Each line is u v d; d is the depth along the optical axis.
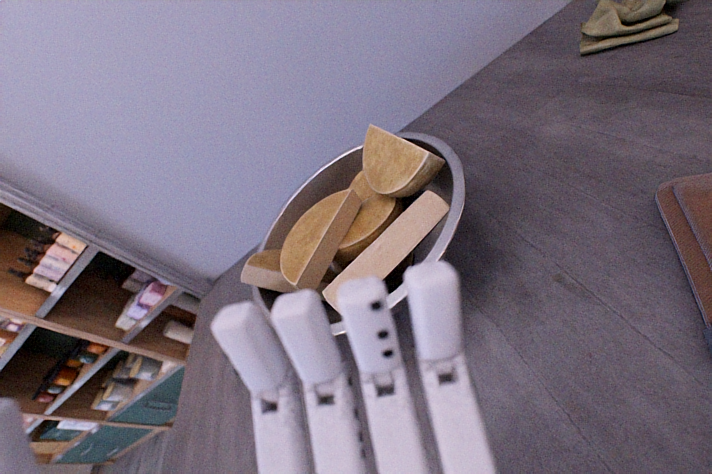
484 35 0.469
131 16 0.326
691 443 0.126
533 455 0.165
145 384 1.213
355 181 0.375
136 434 1.479
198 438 0.374
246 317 0.069
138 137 0.426
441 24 0.440
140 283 1.048
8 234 0.807
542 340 0.203
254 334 0.070
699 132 0.209
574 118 0.305
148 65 0.367
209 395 0.420
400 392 0.073
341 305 0.065
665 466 0.127
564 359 0.186
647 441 0.137
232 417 0.359
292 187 0.578
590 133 0.280
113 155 0.431
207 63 0.389
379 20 0.413
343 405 0.074
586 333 0.187
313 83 0.453
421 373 0.076
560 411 0.170
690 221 0.169
